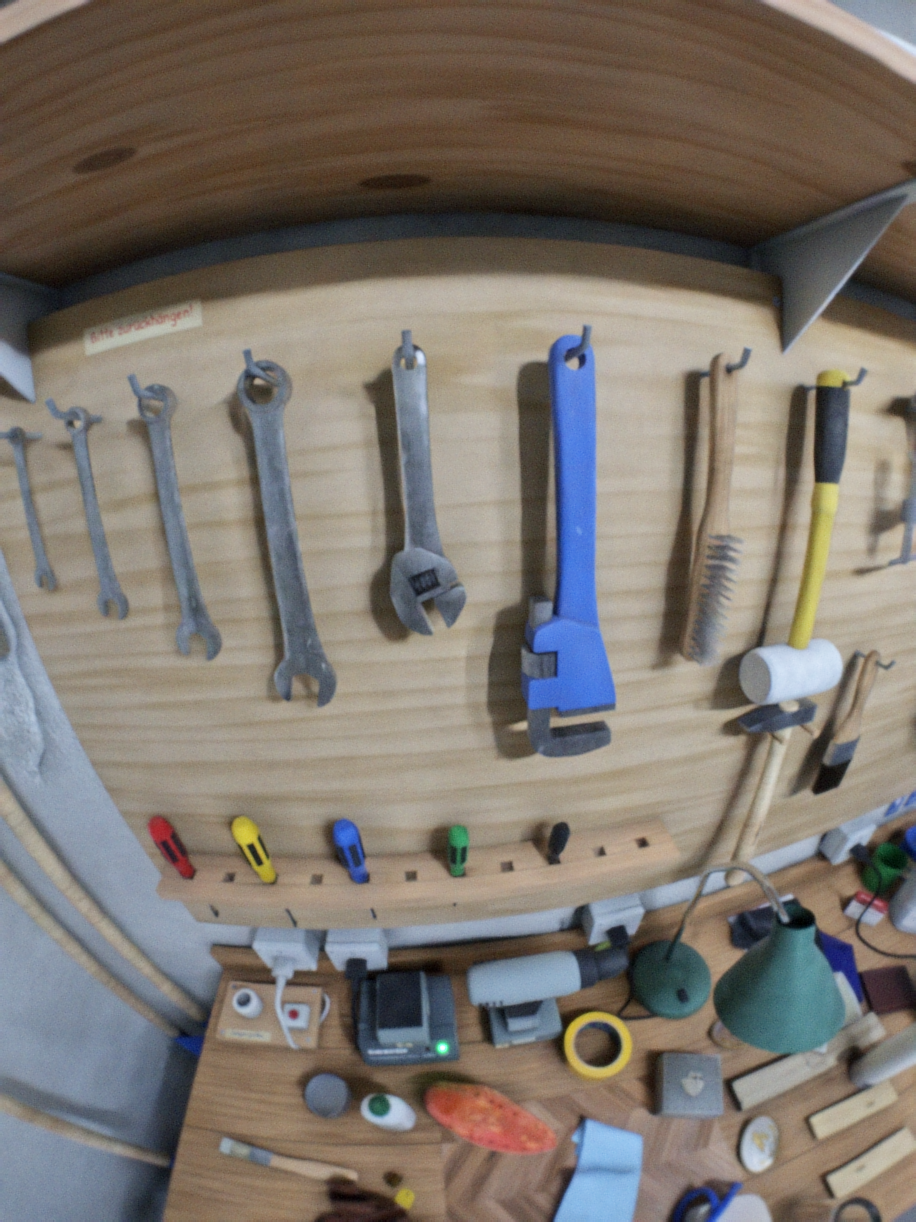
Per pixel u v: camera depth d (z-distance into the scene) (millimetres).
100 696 367
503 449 321
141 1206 383
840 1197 184
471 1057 498
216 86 112
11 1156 237
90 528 277
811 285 252
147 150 140
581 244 266
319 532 332
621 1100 409
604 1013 517
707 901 656
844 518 369
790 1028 272
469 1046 515
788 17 68
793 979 300
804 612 349
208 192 196
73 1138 315
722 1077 406
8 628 371
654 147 178
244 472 308
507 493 334
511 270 272
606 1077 430
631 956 638
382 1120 349
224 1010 530
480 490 332
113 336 255
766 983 314
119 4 55
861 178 152
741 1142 305
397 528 337
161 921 589
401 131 171
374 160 197
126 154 137
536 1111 411
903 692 486
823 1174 226
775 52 87
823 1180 218
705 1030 484
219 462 303
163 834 391
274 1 75
